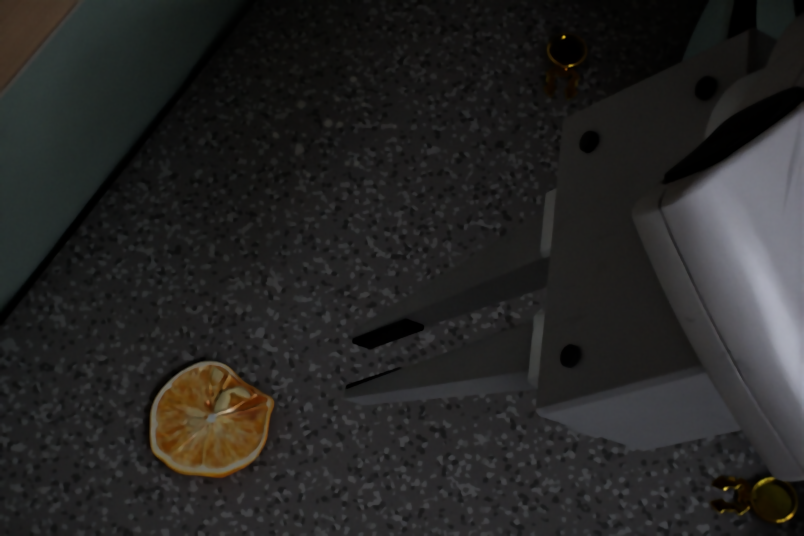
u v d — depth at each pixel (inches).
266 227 25.97
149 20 25.40
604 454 24.11
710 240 11.39
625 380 15.07
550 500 23.78
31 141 23.85
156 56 26.23
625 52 27.50
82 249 25.81
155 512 23.75
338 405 24.52
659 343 14.83
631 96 16.45
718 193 11.40
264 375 24.76
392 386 19.71
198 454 24.04
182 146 26.70
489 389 18.51
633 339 15.17
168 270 25.62
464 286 18.96
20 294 25.91
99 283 25.53
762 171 11.55
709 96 15.35
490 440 24.23
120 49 24.99
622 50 27.52
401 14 27.91
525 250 18.05
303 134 26.79
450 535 23.54
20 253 25.23
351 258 25.69
